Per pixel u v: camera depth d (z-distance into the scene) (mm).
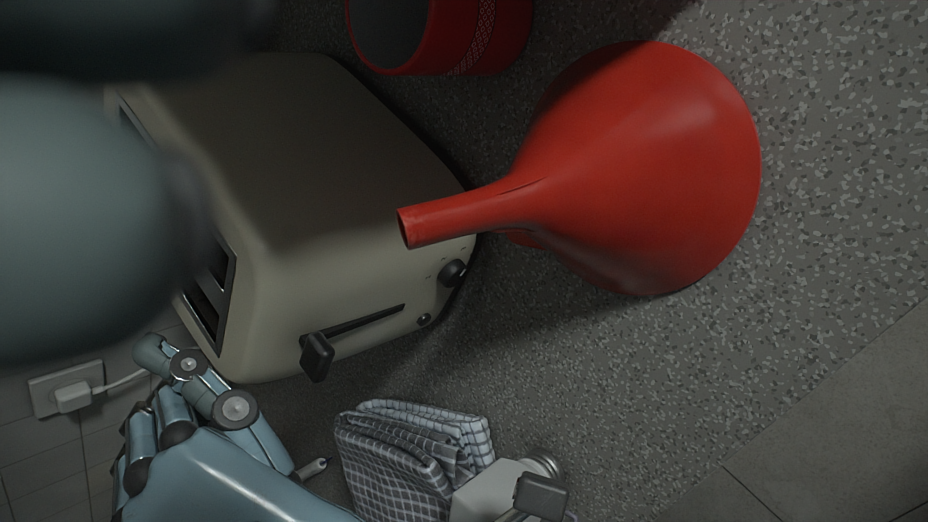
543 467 445
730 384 341
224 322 367
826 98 271
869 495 1106
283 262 324
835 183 278
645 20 320
